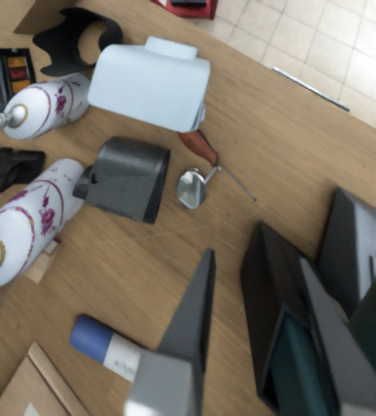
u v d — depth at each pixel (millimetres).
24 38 273
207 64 186
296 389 107
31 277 174
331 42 1105
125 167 185
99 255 190
